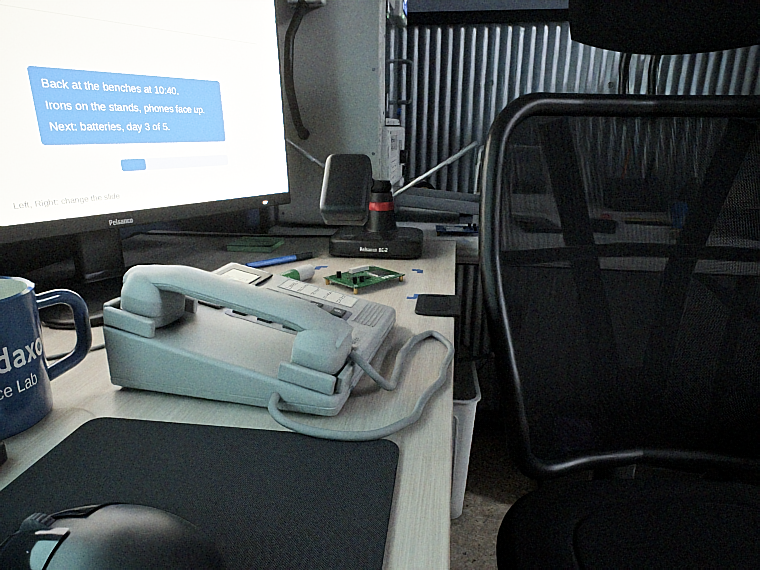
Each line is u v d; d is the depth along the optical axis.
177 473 0.309
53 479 0.303
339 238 0.827
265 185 0.774
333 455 0.327
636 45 0.721
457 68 1.459
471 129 1.507
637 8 0.683
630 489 0.749
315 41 0.957
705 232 0.794
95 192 0.588
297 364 0.374
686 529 0.680
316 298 0.526
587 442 0.769
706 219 0.772
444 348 0.494
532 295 0.738
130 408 0.386
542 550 0.643
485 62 1.448
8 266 0.730
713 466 0.773
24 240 0.540
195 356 0.382
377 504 0.285
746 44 0.718
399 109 1.276
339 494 0.293
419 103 1.503
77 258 0.648
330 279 0.678
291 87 0.901
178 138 0.656
